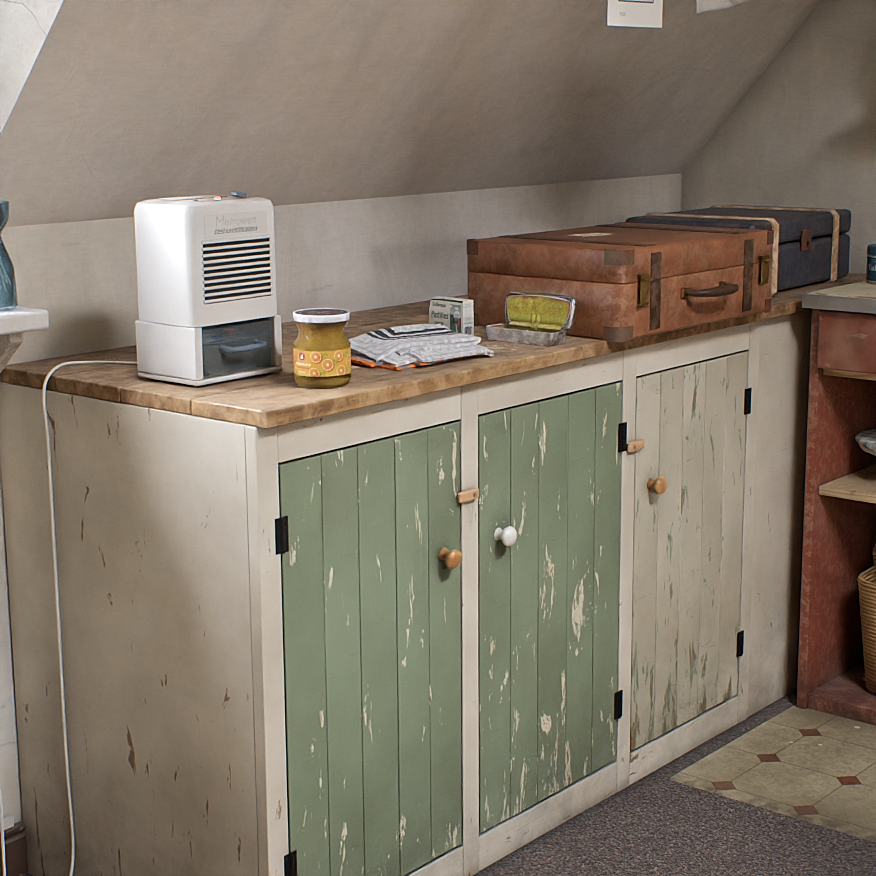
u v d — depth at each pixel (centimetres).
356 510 236.1
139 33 236.6
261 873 232.8
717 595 319.5
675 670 310.8
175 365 235.4
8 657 264.1
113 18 230.8
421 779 255.6
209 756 236.1
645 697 303.8
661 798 297.9
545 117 332.4
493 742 269.0
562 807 287.2
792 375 331.8
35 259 258.3
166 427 230.4
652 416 293.4
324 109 281.2
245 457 220.9
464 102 308.0
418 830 256.6
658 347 292.1
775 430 329.3
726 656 325.4
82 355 264.5
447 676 257.3
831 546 339.1
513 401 261.4
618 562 290.9
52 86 234.3
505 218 347.8
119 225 270.0
